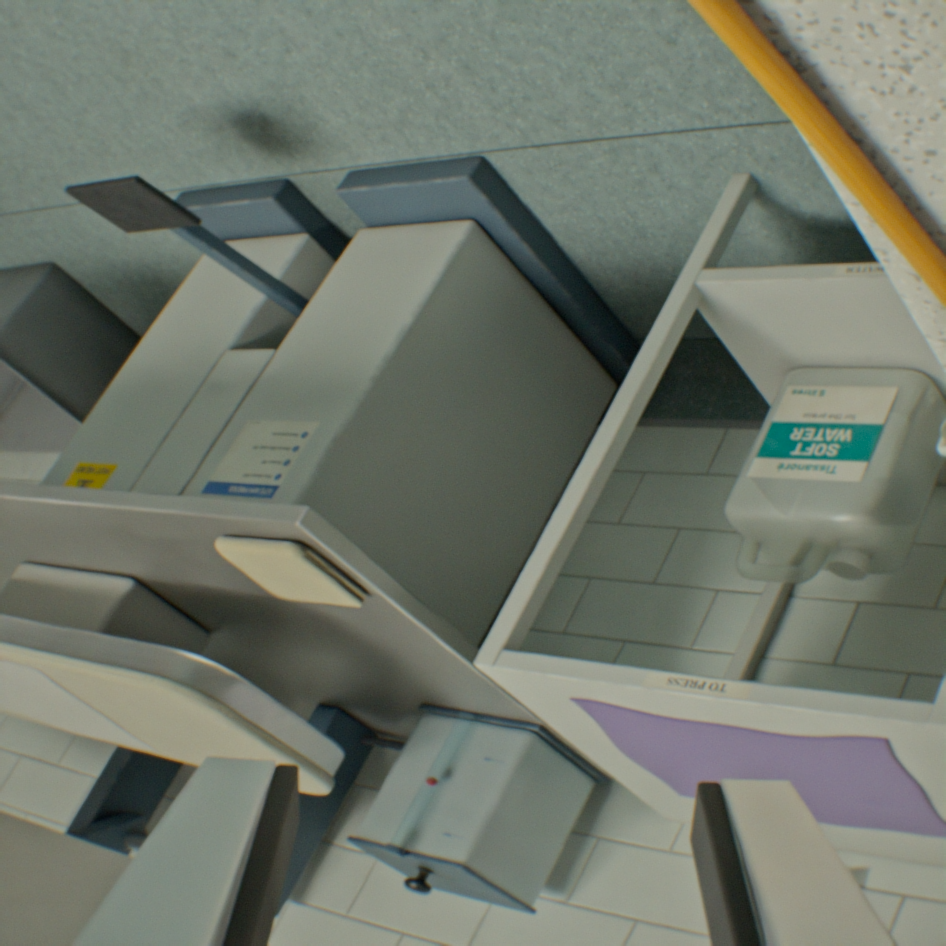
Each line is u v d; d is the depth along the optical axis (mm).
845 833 1638
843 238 1938
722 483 2189
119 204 2013
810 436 1790
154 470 2101
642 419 2351
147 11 2050
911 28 434
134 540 1766
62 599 1939
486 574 2170
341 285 2176
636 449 2320
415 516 2060
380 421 2005
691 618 2056
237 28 2014
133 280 2807
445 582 2108
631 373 1754
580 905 1839
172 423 2157
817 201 1893
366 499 1991
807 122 472
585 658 2100
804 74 470
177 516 1628
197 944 102
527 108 1947
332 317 2132
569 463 2298
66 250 2801
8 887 1758
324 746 1753
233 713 1646
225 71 2114
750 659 1932
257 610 1824
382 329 2053
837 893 114
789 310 1783
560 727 1664
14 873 1805
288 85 2091
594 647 2105
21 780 2511
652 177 1978
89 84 2269
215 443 2072
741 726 1446
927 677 1813
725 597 2050
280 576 1610
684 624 2055
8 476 3185
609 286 2243
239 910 113
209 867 115
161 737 1866
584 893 1847
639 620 2098
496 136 2024
